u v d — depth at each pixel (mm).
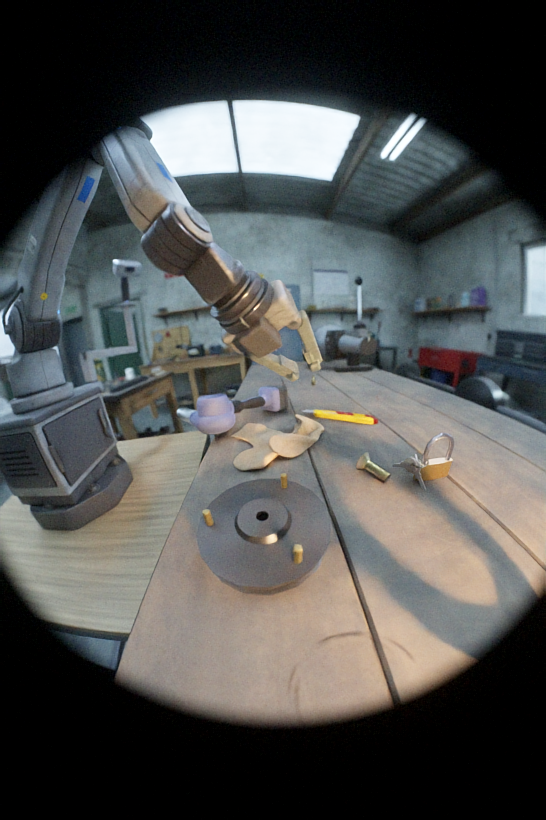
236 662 87
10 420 176
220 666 84
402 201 2005
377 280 3079
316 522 184
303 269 2981
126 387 1223
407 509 212
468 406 495
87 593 152
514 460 244
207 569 162
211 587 145
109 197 1799
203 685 70
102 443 348
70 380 3410
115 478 326
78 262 2357
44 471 207
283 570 139
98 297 2815
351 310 3039
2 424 169
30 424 183
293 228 2727
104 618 131
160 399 3576
